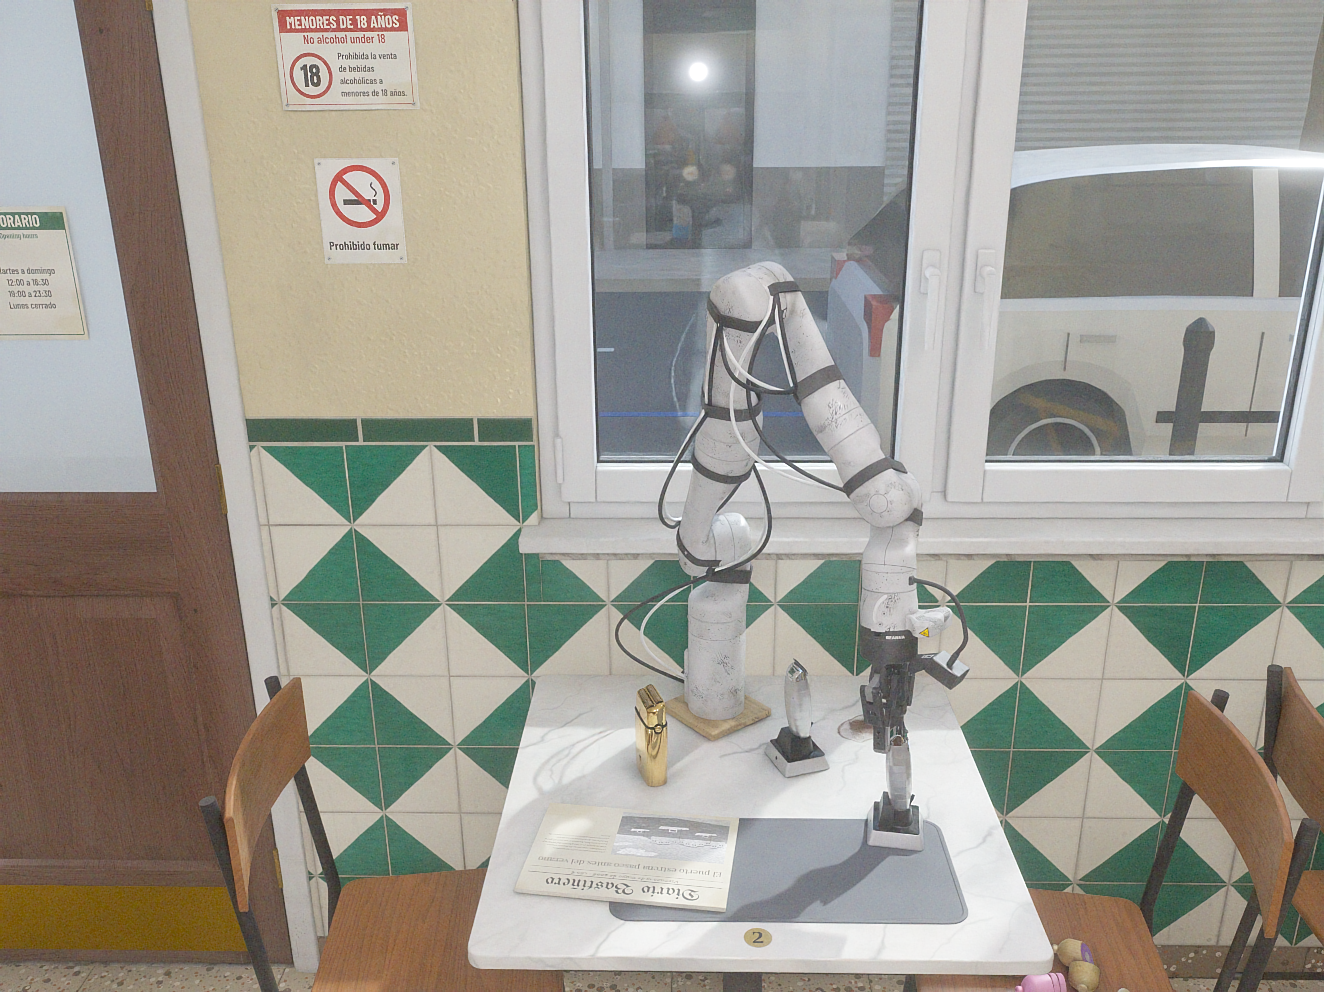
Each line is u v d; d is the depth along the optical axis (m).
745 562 1.724
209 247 1.879
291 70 1.791
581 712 1.912
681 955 1.378
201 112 1.814
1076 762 2.187
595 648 2.130
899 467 1.489
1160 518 2.052
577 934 1.414
